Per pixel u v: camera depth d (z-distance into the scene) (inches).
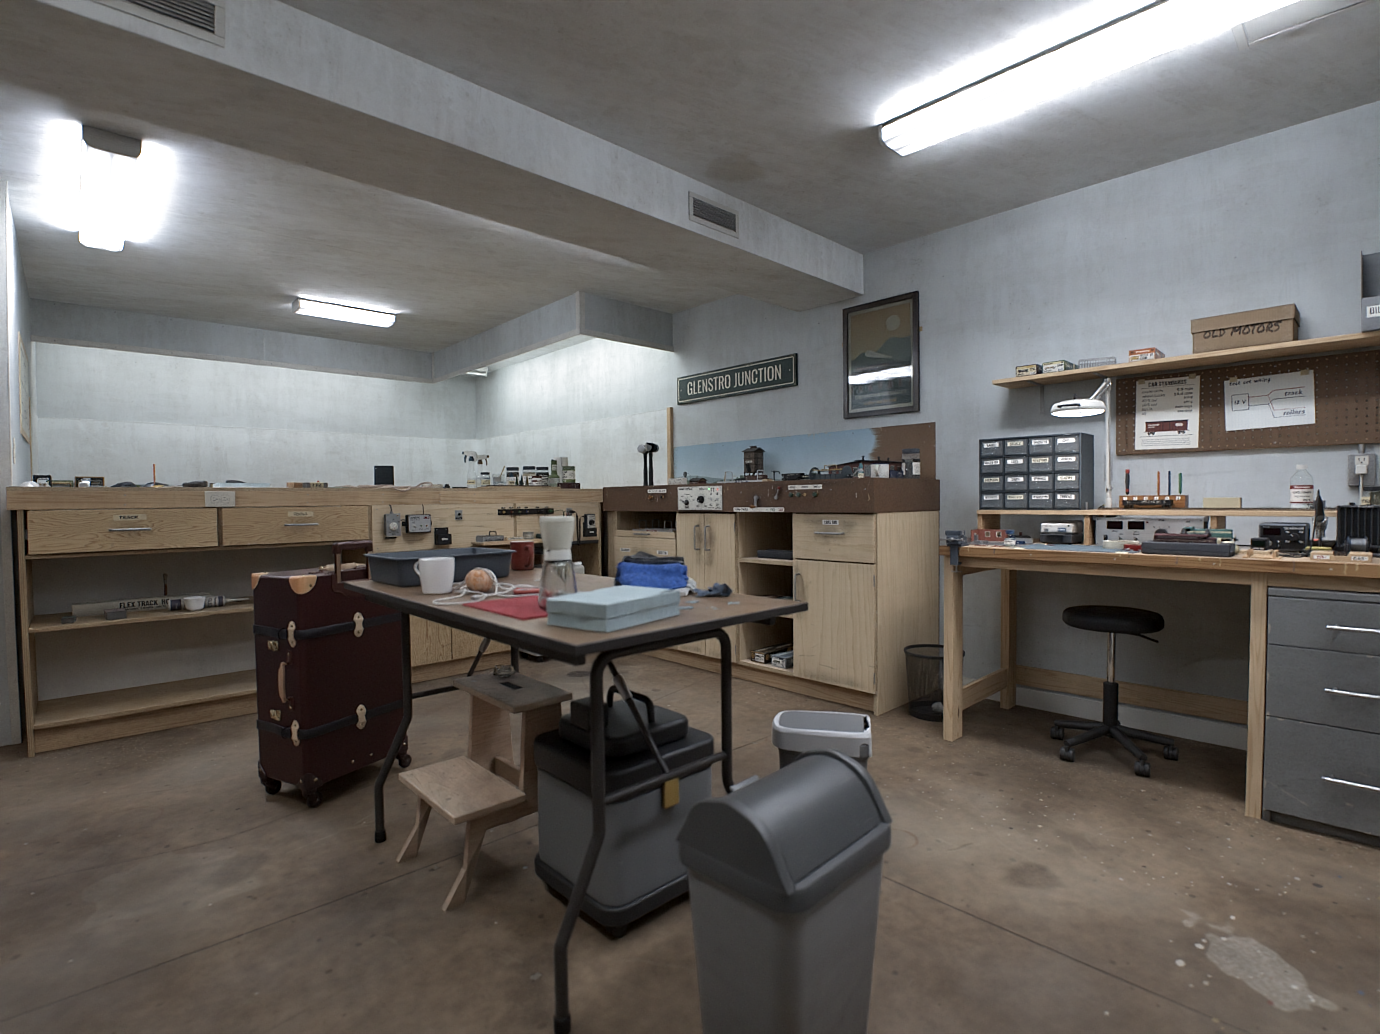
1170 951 54.25
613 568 171.66
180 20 61.68
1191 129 92.99
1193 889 62.88
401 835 75.87
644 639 45.60
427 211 118.72
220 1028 47.07
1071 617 96.21
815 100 86.74
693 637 55.18
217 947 56.02
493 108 83.94
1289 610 73.40
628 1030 47.28
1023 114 89.83
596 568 172.43
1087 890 63.36
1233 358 94.55
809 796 43.51
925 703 113.56
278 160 99.50
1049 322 116.14
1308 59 77.04
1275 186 93.18
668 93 84.97
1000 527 123.33
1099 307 110.36
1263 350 89.23
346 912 61.26
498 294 167.56
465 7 69.12
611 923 56.16
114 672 118.99
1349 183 87.44
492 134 83.91
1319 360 89.83
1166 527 92.68
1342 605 70.12
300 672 81.23
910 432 135.58
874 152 100.12
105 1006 48.87
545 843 63.43
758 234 119.23
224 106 71.17
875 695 117.00
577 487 169.57
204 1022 47.59
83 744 104.23
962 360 127.71
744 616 52.58
